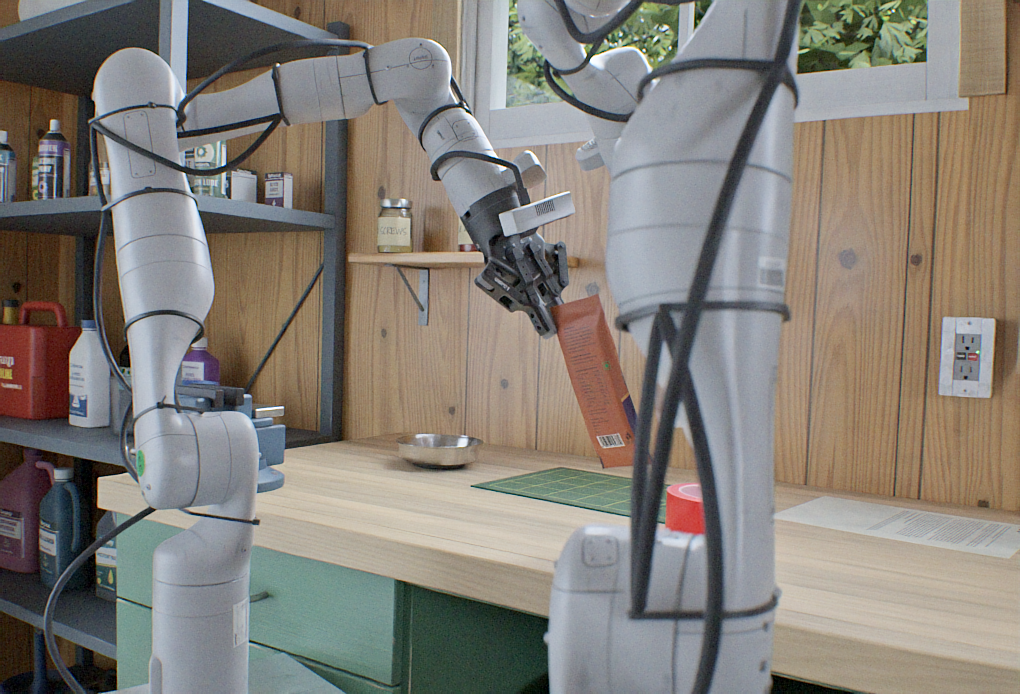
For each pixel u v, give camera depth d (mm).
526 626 1307
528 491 1328
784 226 449
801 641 793
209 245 2255
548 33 774
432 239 1878
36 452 2231
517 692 1296
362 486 1344
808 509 1285
